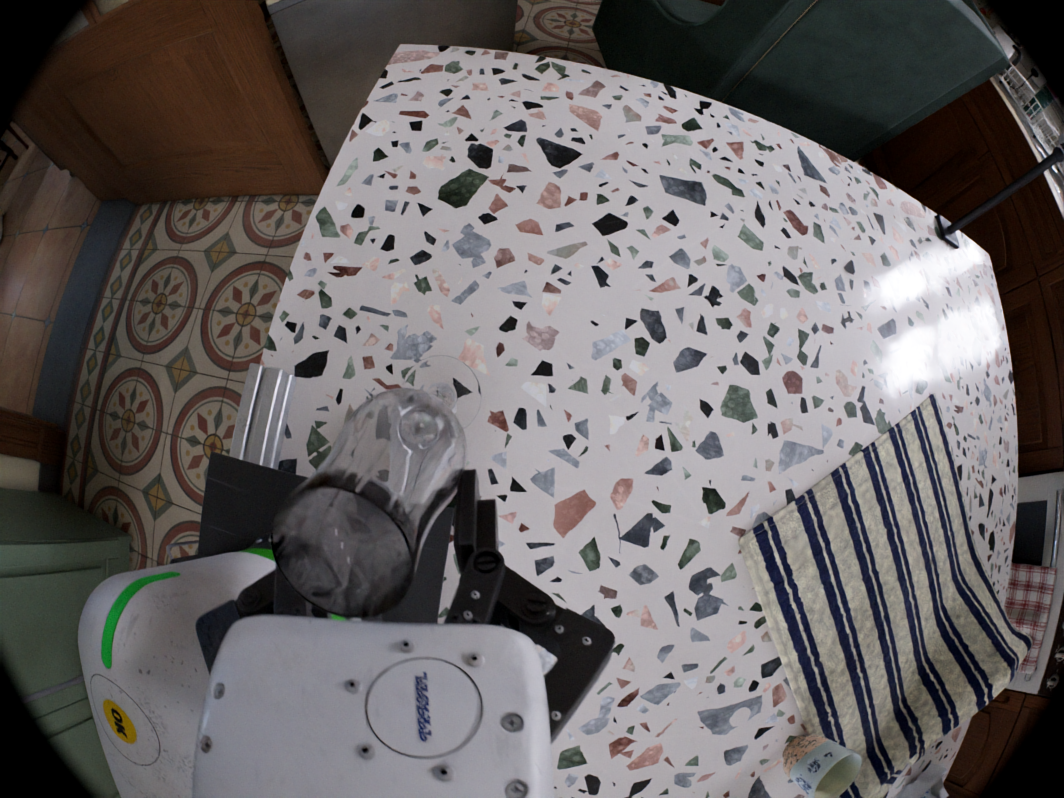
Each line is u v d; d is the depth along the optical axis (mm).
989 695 292
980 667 333
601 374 460
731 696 403
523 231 485
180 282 1132
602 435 448
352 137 493
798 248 527
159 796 87
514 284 471
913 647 427
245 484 357
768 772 381
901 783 375
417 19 871
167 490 1008
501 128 514
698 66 757
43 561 541
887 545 453
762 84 712
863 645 423
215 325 1121
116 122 716
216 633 112
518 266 475
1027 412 705
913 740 354
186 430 1051
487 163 500
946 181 1012
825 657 416
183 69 627
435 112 511
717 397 469
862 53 528
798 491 458
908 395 506
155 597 135
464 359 449
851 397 491
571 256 484
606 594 417
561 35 1500
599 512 433
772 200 539
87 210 1138
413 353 445
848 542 448
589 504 433
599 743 381
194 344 1102
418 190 484
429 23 902
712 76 732
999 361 561
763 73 672
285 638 102
